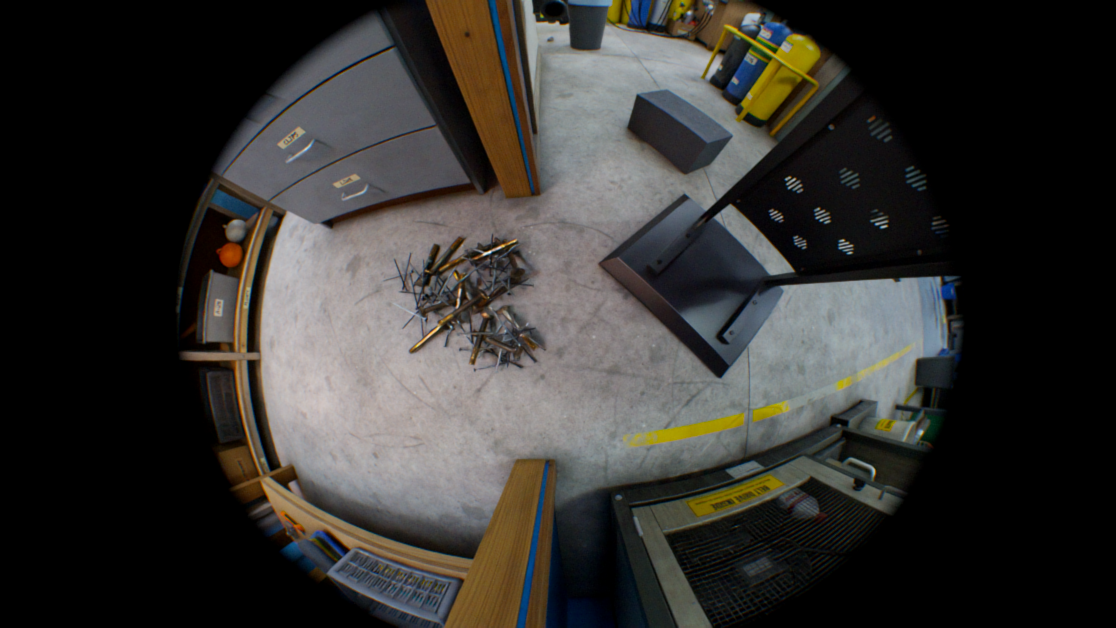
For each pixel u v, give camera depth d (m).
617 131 0.705
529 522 0.301
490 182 0.662
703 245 0.592
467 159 0.497
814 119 0.128
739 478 0.451
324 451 0.522
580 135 0.697
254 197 0.429
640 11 0.734
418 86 0.238
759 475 0.431
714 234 0.598
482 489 0.534
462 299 0.569
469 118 0.463
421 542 0.484
